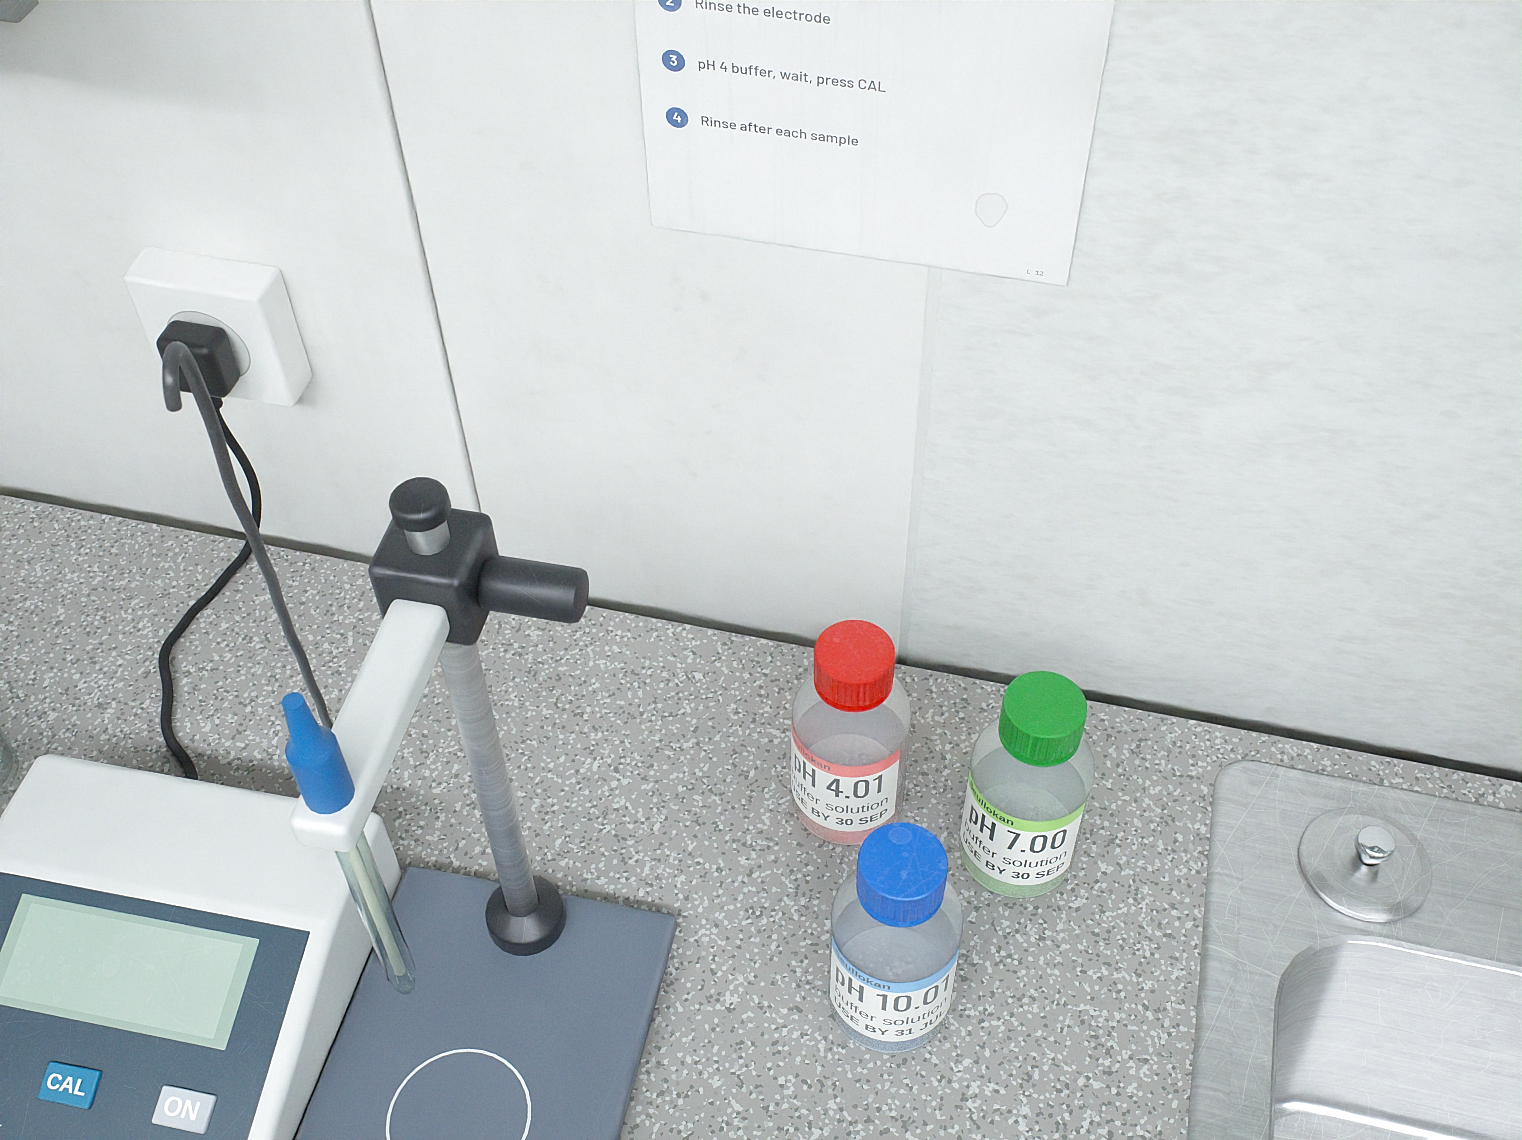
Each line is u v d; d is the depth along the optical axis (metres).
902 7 0.684
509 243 0.845
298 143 0.830
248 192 0.865
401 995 0.795
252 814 0.804
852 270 0.802
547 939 0.804
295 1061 0.745
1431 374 0.763
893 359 0.839
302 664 0.599
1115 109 0.700
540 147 0.793
